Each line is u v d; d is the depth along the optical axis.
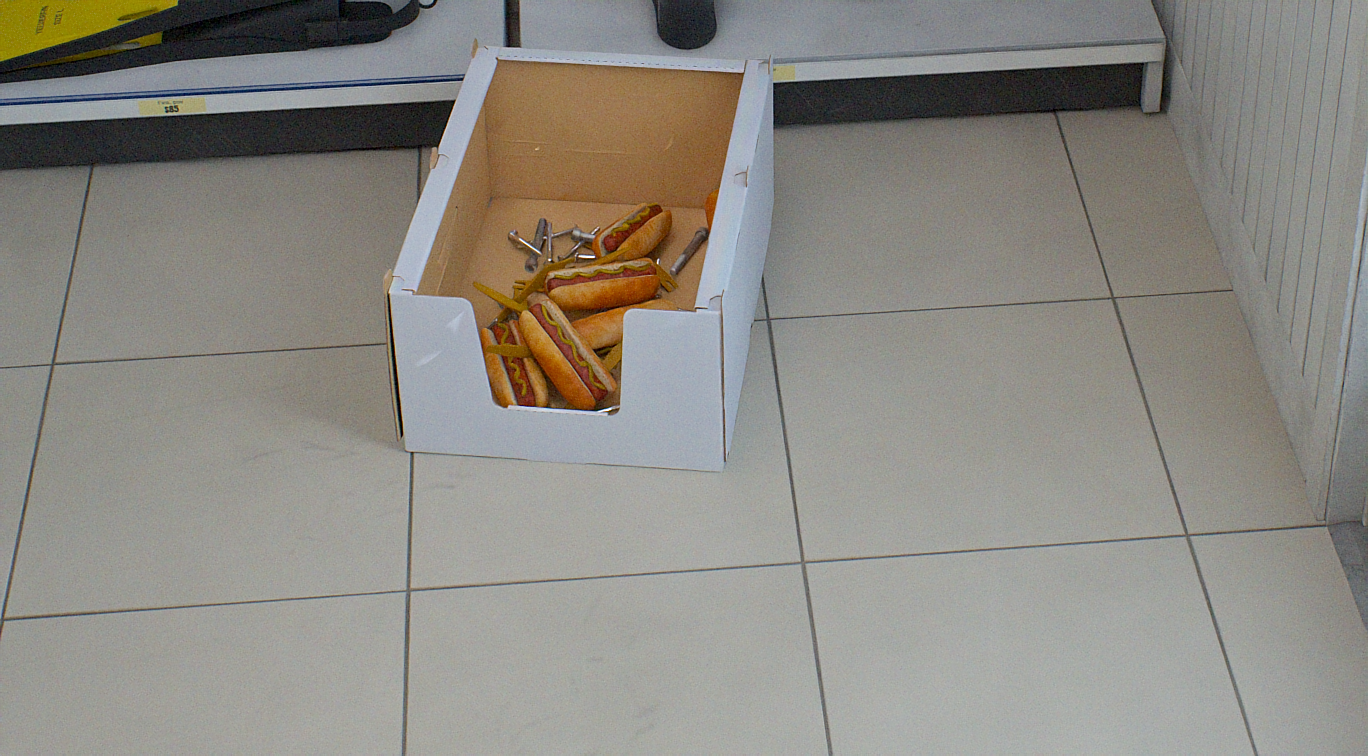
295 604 3.161
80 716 3.015
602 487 3.330
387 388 3.483
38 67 3.802
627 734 2.999
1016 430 3.424
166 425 3.420
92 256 3.706
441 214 3.370
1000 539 3.260
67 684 3.054
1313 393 3.310
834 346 3.558
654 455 3.346
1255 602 3.176
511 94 3.725
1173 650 3.111
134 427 3.416
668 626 3.136
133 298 3.630
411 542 3.248
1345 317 3.120
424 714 3.021
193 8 3.809
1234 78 3.618
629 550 3.239
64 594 3.171
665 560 3.226
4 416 3.431
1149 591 3.189
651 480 3.341
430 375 3.308
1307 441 3.338
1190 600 3.178
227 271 3.681
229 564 3.215
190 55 3.850
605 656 3.096
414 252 3.304
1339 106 3.131
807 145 3.937
